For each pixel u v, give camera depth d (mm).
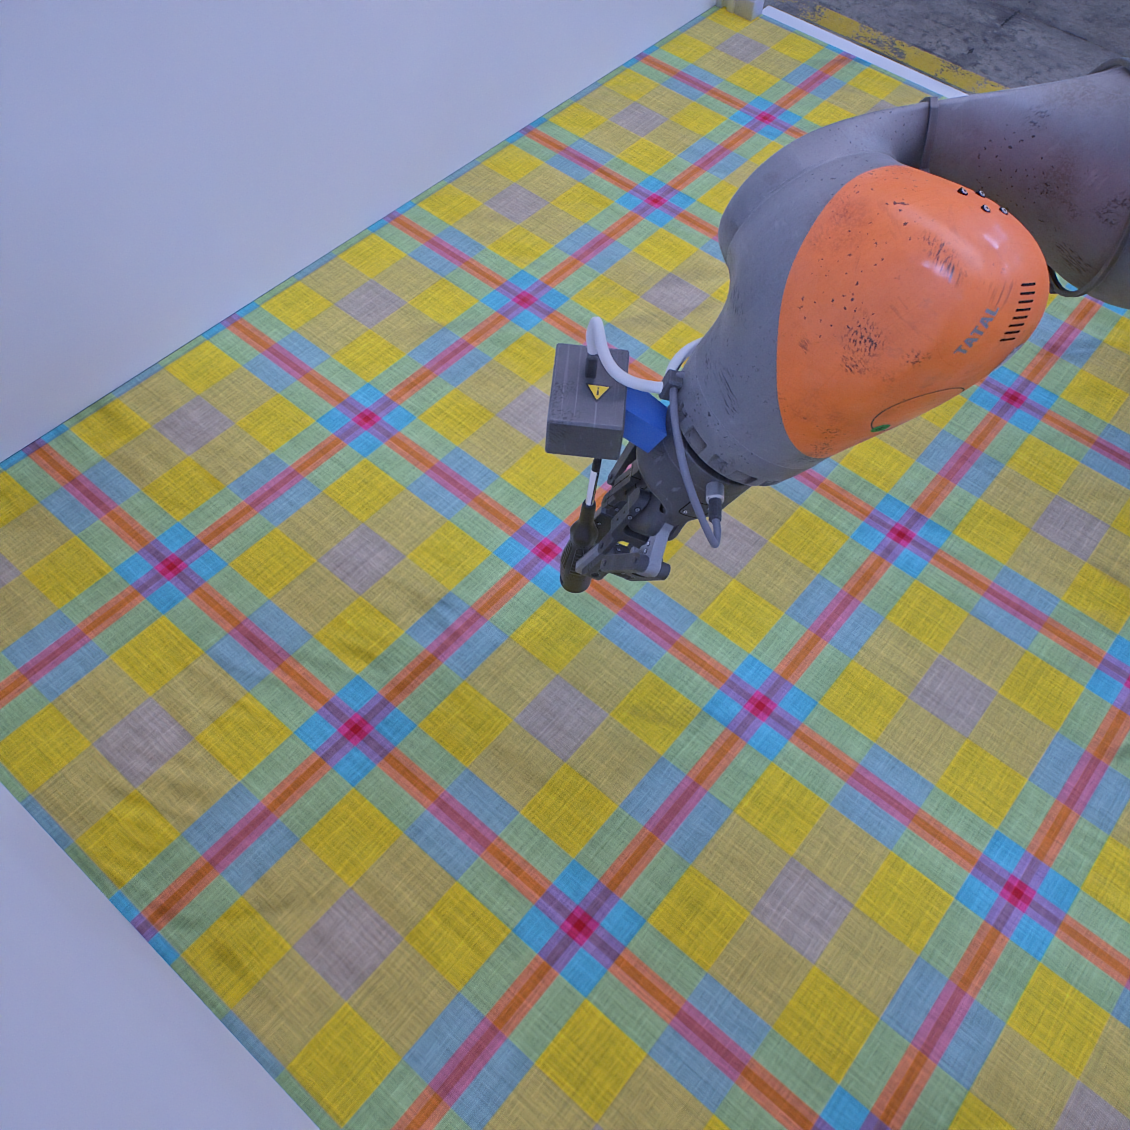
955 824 739
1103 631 837
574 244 1081
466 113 1098
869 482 915
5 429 869
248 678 781
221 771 738
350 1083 629
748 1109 630
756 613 833
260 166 919
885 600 845
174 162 846
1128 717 794
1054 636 833
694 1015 659
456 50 1030
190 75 810
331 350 979
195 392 941
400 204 1101
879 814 741
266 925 679
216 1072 446
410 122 1039
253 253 975
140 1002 427
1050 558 877
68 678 774
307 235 1017
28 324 827
